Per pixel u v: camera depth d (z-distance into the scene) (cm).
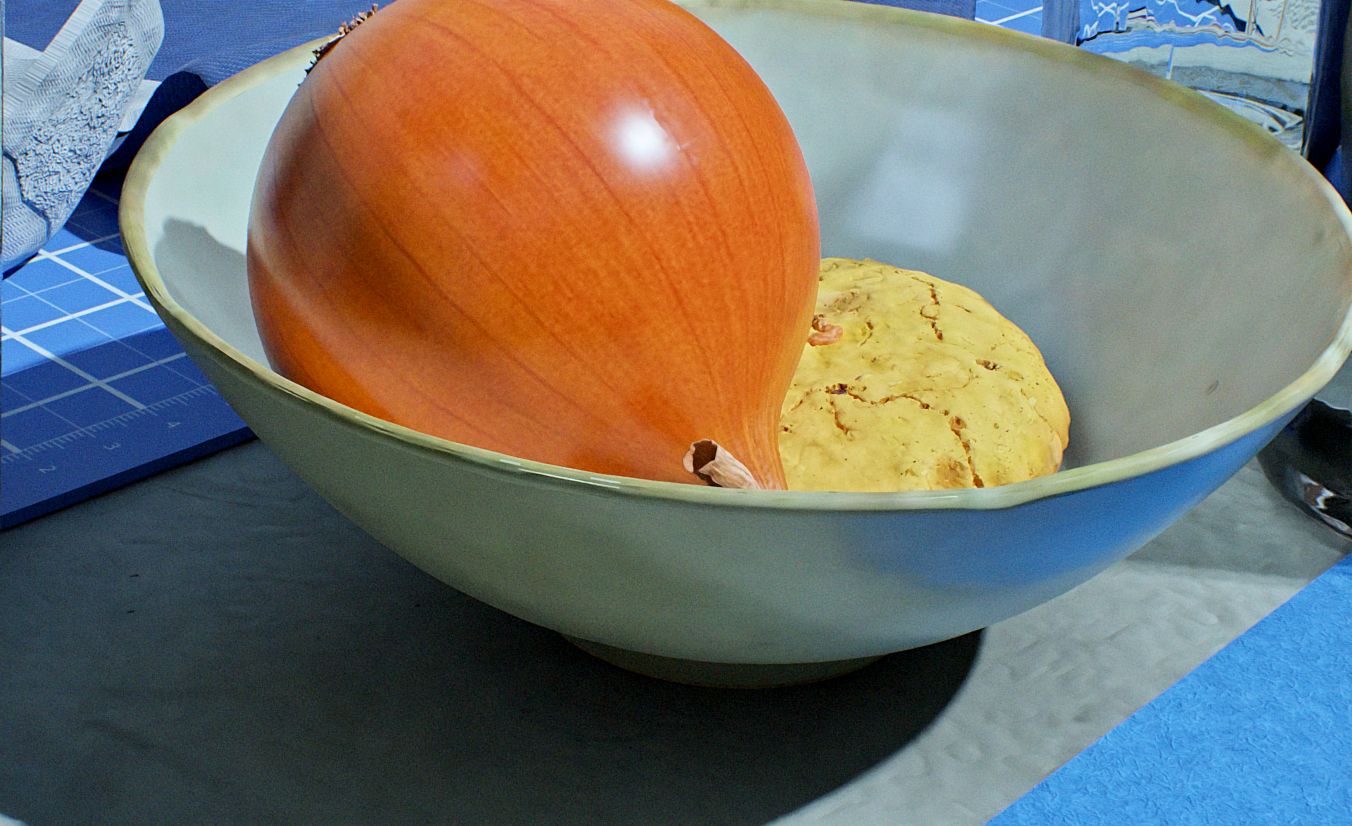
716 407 38.8
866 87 50.3
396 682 43.1
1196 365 44.7
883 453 42.6
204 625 44.2
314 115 38.8
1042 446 43.7
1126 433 45.1
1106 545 38.1
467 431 38.0
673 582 36.8
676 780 41.1
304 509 47.7
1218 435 36.9
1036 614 45.8
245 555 46.2
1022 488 35.7
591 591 37.6
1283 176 45.1
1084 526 36.9
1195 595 46.6
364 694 42.7
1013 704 43.4
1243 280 44.9
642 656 43.4
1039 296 48.1
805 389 43.7
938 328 44.9
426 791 40.5
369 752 41.3
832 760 41.8
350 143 38.0
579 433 38.0
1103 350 46.8
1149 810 40.5
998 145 49.3
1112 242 47.6
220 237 44.4
